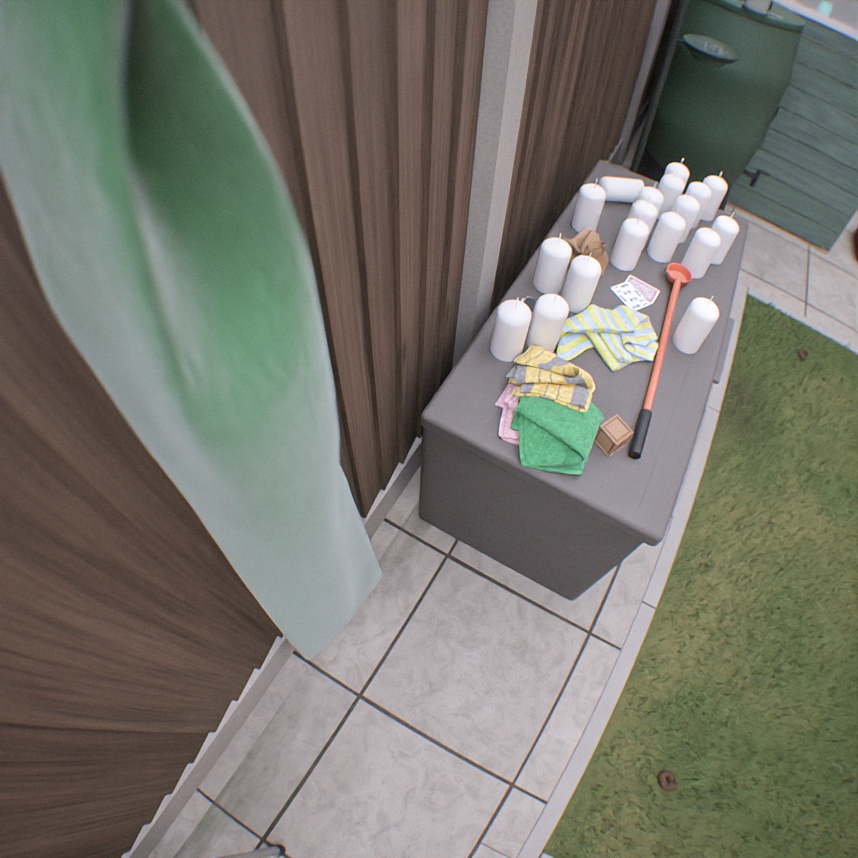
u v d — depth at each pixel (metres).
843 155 1.883
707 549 1.486
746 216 2.399
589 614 1.397
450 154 0.861
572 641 1.358
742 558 1.462
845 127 1.788
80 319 0.319
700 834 1.055
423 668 1.328
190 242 0.304
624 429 0.980
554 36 0.998
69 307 0.313
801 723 1.185
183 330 0.299
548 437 0.981
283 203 0.312
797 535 1.496
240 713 1.179
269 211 0.313
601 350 1.127
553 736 1.226
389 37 0.552
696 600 1.404
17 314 0.329
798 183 2.123
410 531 1.534
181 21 0.188
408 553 1.499
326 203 0.609
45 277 0.301
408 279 0.937
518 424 1.011
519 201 1.324
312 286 0.380
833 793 1.062
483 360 1.129
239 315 0.349
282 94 0.464
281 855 1.048
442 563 1.485
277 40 0.420
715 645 1.330
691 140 1.830
